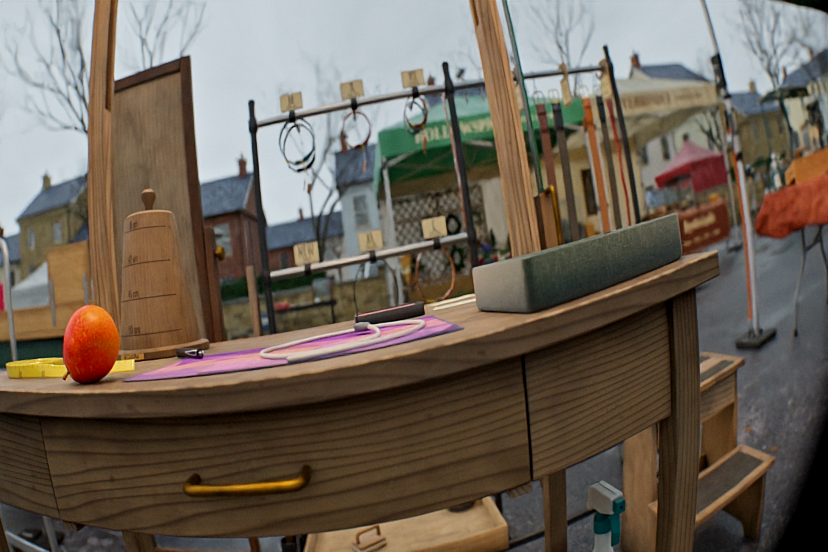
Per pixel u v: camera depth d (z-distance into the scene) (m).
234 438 0.404
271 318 1.416
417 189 8.739
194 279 1.409
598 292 0.423
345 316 9.658
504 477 0.401
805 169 1.591
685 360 0.405
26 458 0.395
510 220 1.006
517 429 0.406
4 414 0.401
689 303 0.412
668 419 0.416
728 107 2.180
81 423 0.401
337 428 0.406
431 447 0.405
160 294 0.720
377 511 0.397
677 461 0.392
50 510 0.389
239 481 0.399
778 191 1.815
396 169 8.527
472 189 8.566
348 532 1.428
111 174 1.020
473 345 0.387
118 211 1.409
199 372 0.450
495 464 0.402
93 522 0.387
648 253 0.438
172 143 1.420
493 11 1.020
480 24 1.027
